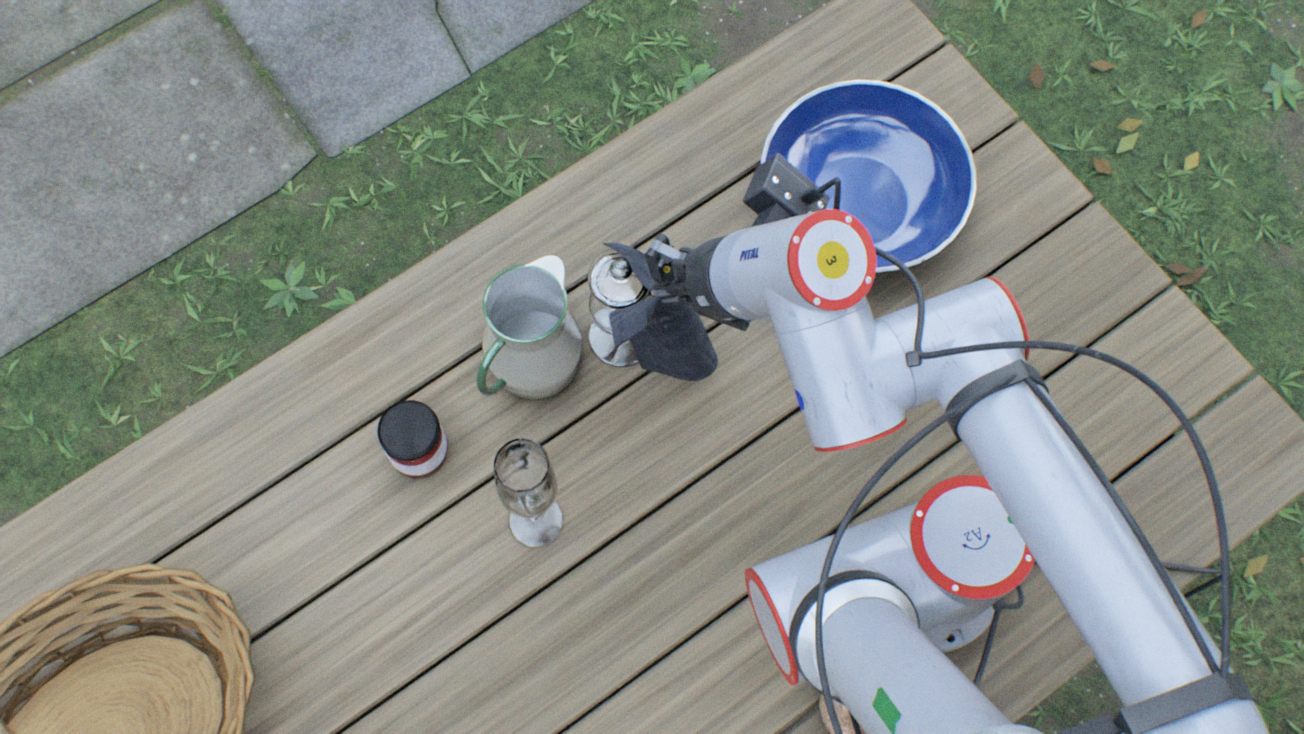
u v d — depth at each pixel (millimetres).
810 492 1528
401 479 1532
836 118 1658
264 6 2617
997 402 1084
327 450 1556
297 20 2606
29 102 2543
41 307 2402
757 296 1143
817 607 993
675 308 1418
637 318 1389
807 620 1238
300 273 2428
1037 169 1666
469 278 1616
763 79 1709
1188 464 1539
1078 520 1023
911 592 1284
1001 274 1618
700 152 1673
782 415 1560
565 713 1445
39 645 1411
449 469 1536
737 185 1658
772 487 1530
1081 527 1020
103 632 1448
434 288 1612
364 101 2546
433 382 1574
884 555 1291
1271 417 1558
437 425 1472
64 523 1515
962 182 1602
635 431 1552
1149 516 1519
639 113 2541
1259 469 1537
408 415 1474
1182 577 1495
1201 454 947
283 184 2486
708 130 1684
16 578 1494
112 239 2447
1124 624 983
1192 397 1566
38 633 1402
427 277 1616
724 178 1661
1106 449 1545
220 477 1533
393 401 1565
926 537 1294
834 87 1626
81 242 2445
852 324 1106
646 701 1450
